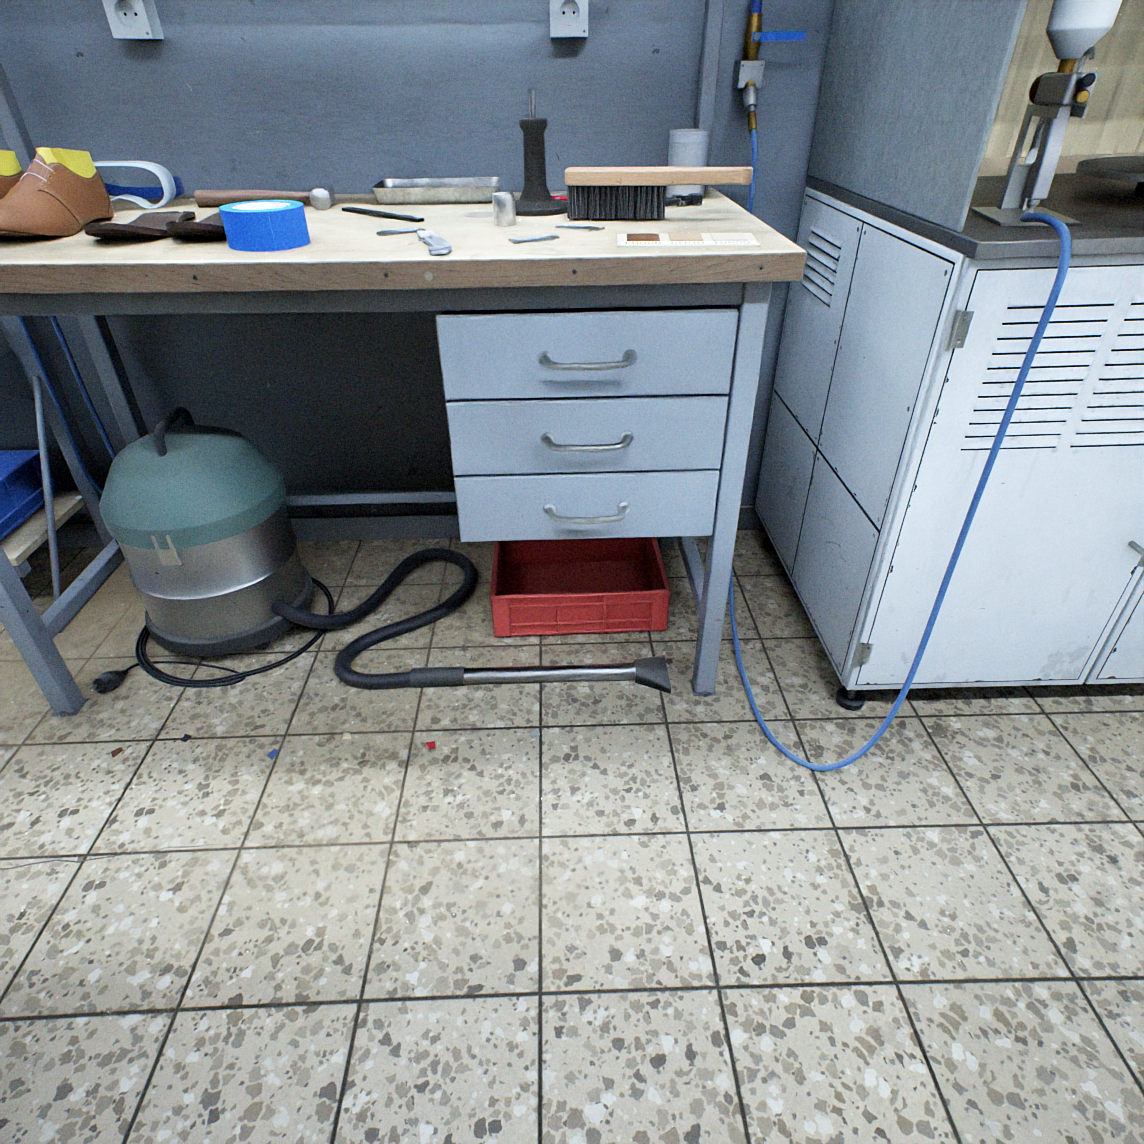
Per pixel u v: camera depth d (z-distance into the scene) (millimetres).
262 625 1572
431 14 1388
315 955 1072
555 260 988
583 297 1054
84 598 1526
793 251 994
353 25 1394
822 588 1478
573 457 1187
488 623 1709
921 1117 903
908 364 1105
